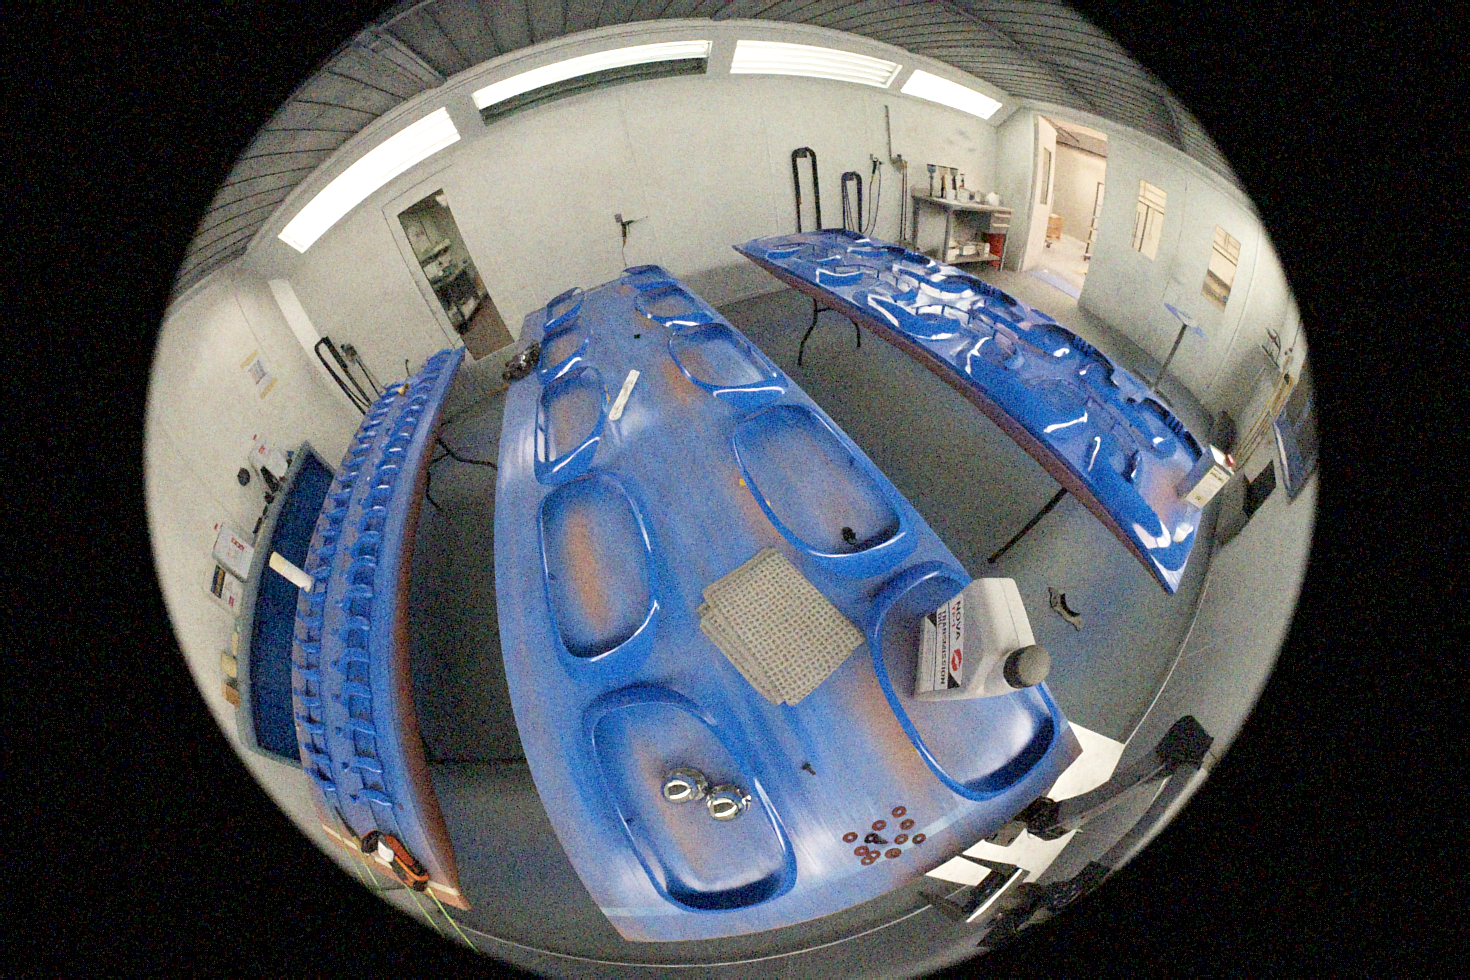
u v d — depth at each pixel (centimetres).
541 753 36.6
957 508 135.2
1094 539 106.6
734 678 44.7
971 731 31.7
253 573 47.8
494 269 193.4
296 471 100.1
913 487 146.4
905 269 125.0
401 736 34.6
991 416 79.5
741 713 40.9
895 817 25.2
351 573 59.6
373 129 53.1
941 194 250.9
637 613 53.4
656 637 50.3
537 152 146.2
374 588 59.4
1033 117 145.5
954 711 34.7
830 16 73.6
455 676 107.1
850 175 232.6
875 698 39.2
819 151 209.4
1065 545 110.1
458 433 230.3
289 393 112.6
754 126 181.3
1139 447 54.6
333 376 152.2
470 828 52.8
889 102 176.9
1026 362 82.6
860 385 196.8
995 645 23.3
